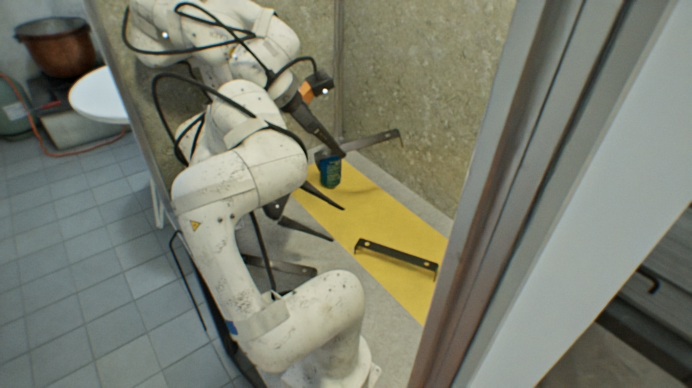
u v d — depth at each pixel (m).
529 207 0.090
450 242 0.118
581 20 0.066
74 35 2.370
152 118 0.885
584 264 0.159
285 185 0.474
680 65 0.077
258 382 1.433
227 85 0.479
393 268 0.871
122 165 2.487
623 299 0.855
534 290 0.115
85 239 1.980
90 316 1.636
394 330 0.753
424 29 0.832
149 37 0.674
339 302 0.481
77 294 1.724
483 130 0.091
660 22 0.058
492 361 0.143
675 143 0.133
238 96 0.468
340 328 0.487
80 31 2.427
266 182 0.453
